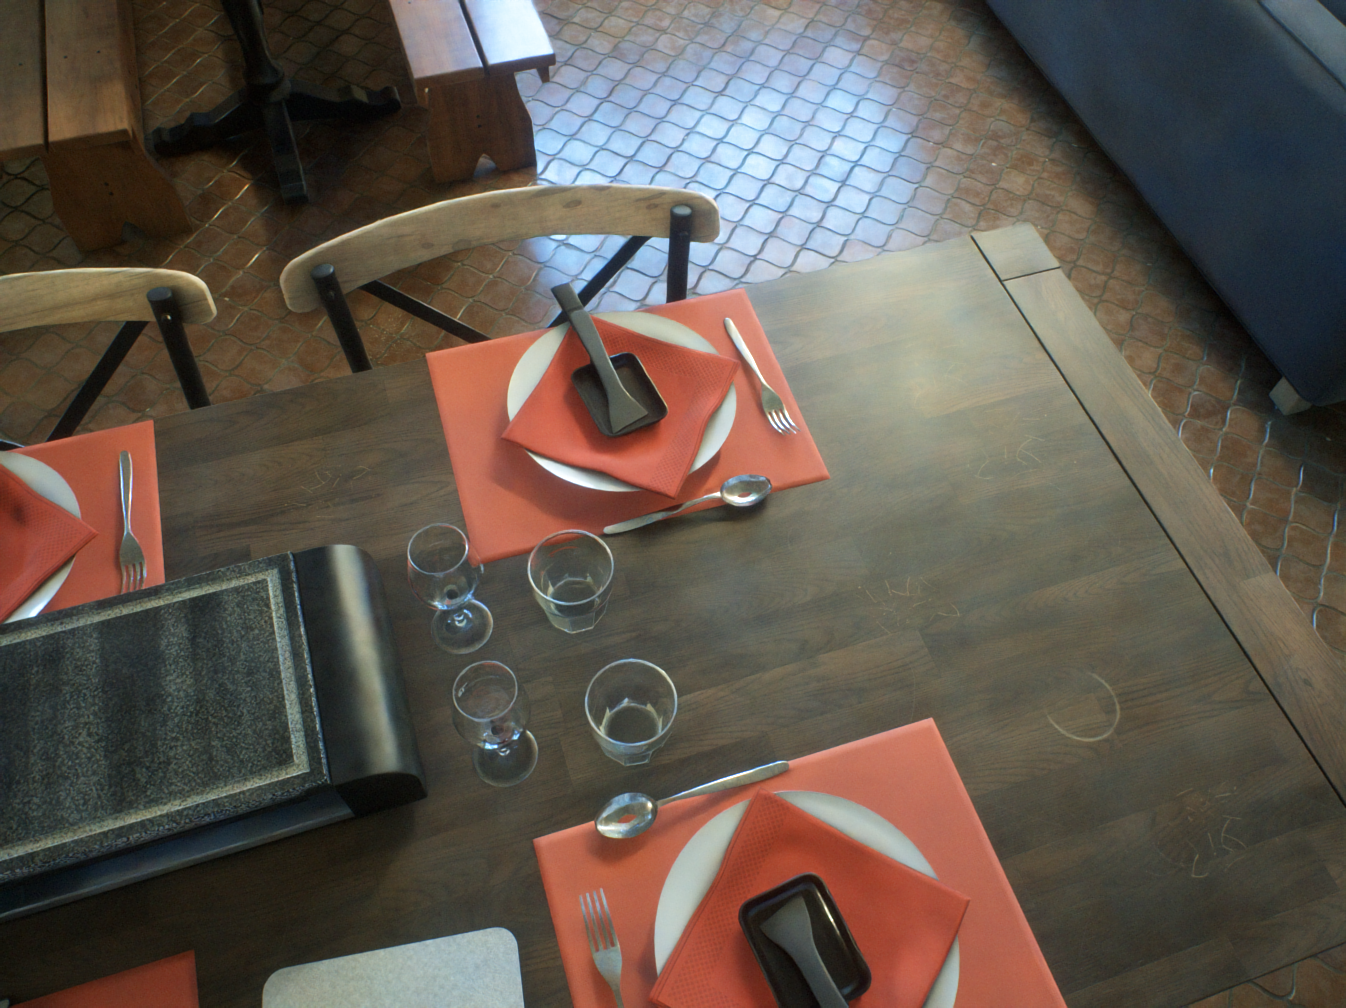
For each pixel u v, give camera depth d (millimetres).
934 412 1264
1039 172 2644
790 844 975
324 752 916
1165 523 1191
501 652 1085
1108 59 2466
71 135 1947
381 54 2813
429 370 1275
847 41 2901
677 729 1047
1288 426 2245
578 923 949
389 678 979
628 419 1226
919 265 1391
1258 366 2331
